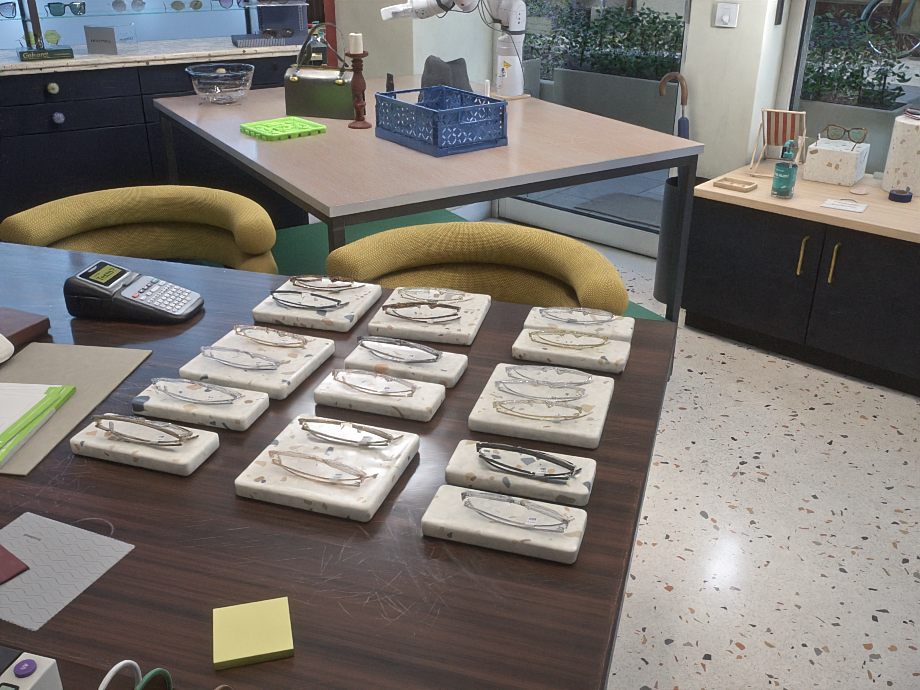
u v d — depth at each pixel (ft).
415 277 6.845
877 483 8.073
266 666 2.852
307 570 3.269
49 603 3.109
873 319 9.411
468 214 14.683
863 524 7.530
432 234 6.779
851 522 7.554
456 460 3.791
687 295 10.830
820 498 7.862
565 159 8.147
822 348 9.892
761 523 7.536
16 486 3.743
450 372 4.519
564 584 3.204
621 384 4.570
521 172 7.732
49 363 4.735
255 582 3.209
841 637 6.352
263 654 2.856
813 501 7.822
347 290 5.503
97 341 5.010
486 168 7.851
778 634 6.376
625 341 4.931
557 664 2.863
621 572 3.264
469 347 4.955
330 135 8.999
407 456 3.841
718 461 8.388
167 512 3.583
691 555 7.156
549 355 4.733
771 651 6.228
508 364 4.596
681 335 10.899
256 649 2.872
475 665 2.858
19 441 3.982
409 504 3.635
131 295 5.220
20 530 3.475
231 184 12.363
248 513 3.578
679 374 9.973
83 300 5.215
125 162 11.551
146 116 11.469
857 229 9.184
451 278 6.930
